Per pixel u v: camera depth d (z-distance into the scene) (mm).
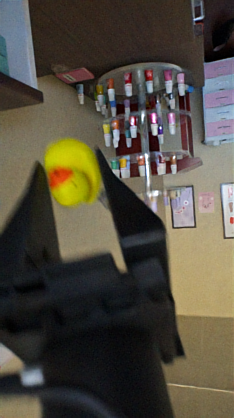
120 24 643
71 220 1128
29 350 134
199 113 3212
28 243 139
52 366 124
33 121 922
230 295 3323
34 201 158
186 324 3282
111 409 92
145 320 129
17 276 125
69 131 1159
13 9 498
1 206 757
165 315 128
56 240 185
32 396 86
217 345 2826
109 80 1051
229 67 2694
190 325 3252
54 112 1054
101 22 628
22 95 465
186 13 624
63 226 1065
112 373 114
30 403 821
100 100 1120
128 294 123
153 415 109
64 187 166
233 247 3257
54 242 180
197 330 3134
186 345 2877
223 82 2694
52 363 125
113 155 1679
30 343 129
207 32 2329
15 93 452
